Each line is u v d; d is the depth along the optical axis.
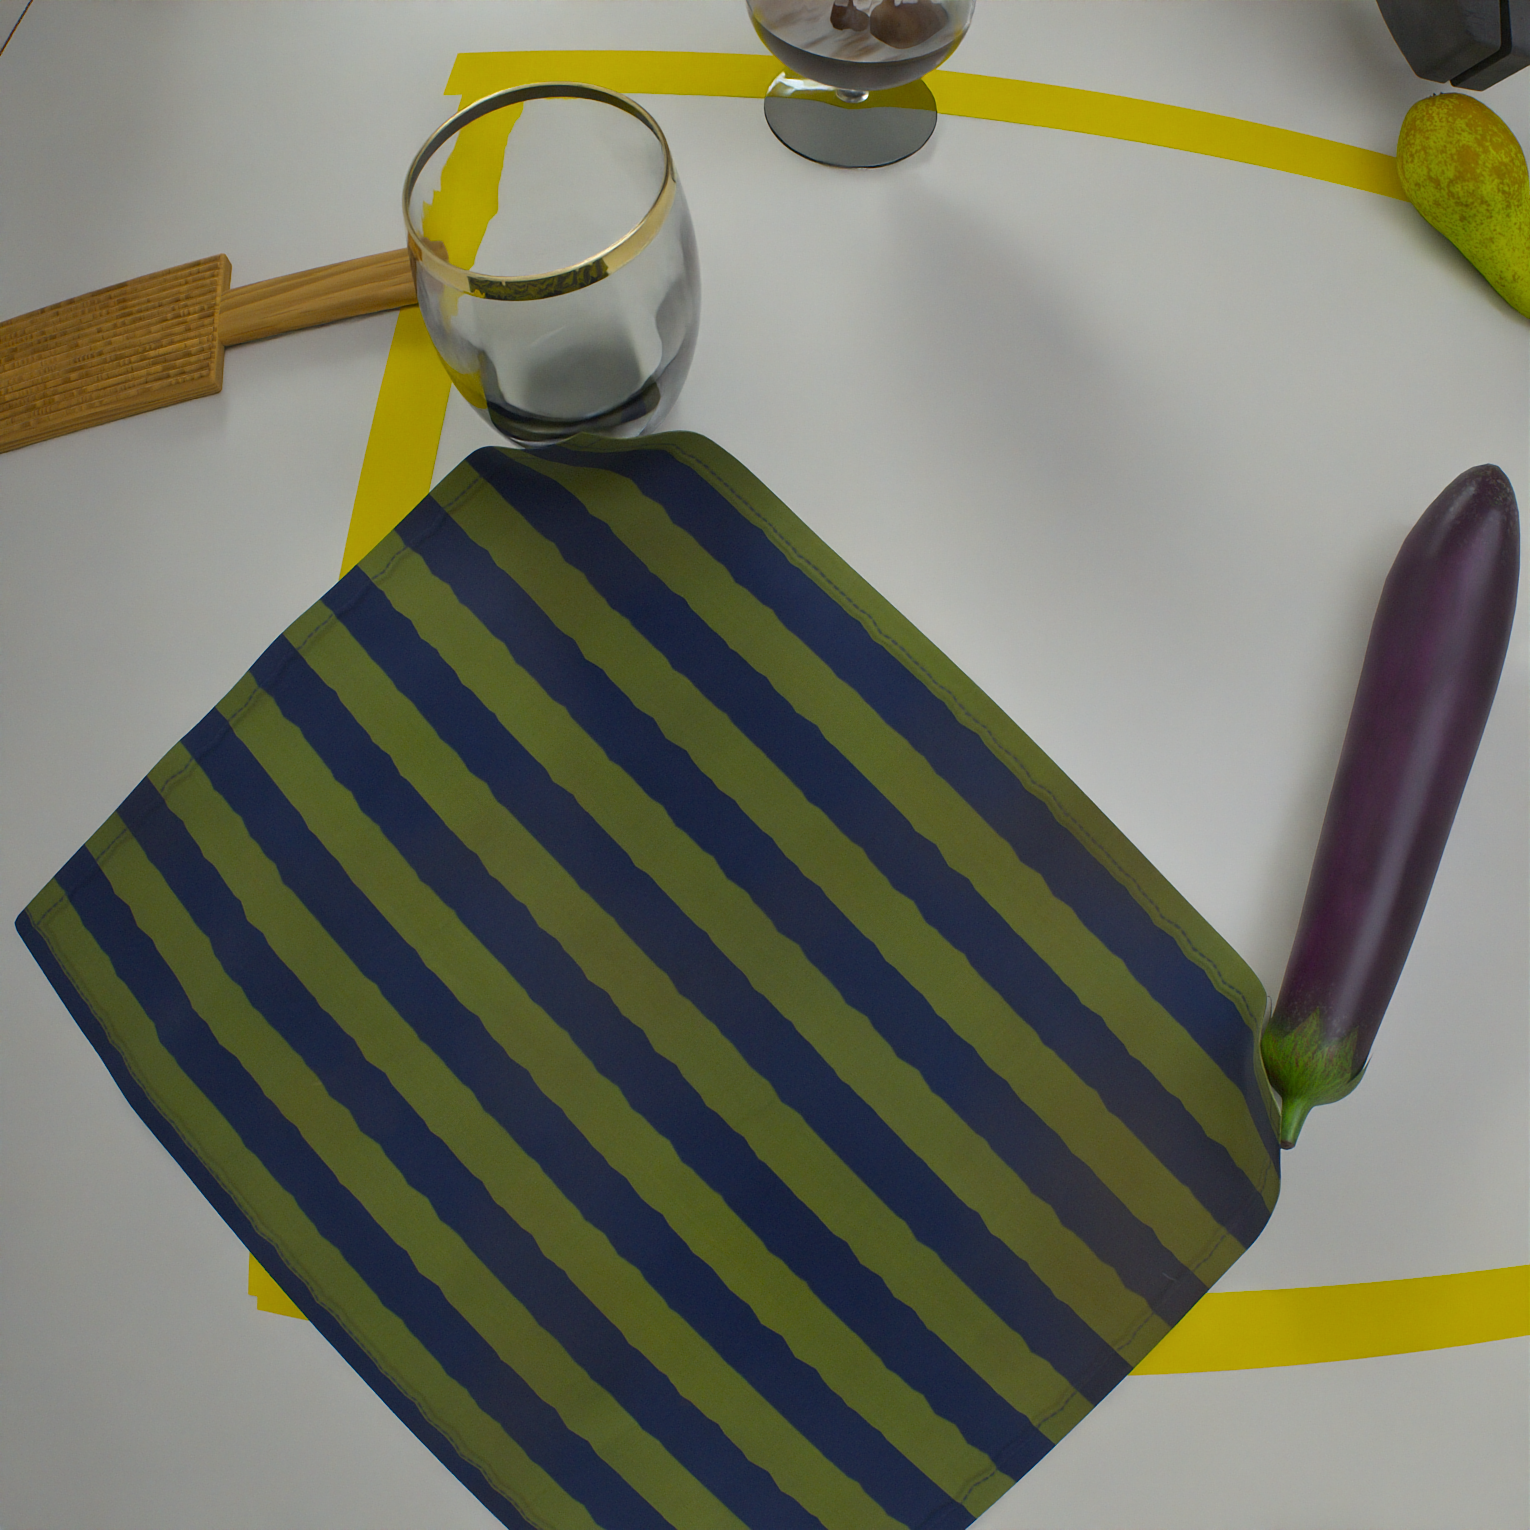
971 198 0.429
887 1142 0.349
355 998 0.356
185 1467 0.319
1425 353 0.418
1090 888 0.367
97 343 0.403
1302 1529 0.317
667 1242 0.341
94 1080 0.349
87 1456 0.317
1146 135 0.440
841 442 0.403
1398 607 0.356
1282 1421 0.327
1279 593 0.392
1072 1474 0.325
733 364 0.410
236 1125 0.346
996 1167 0.347
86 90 0.451
